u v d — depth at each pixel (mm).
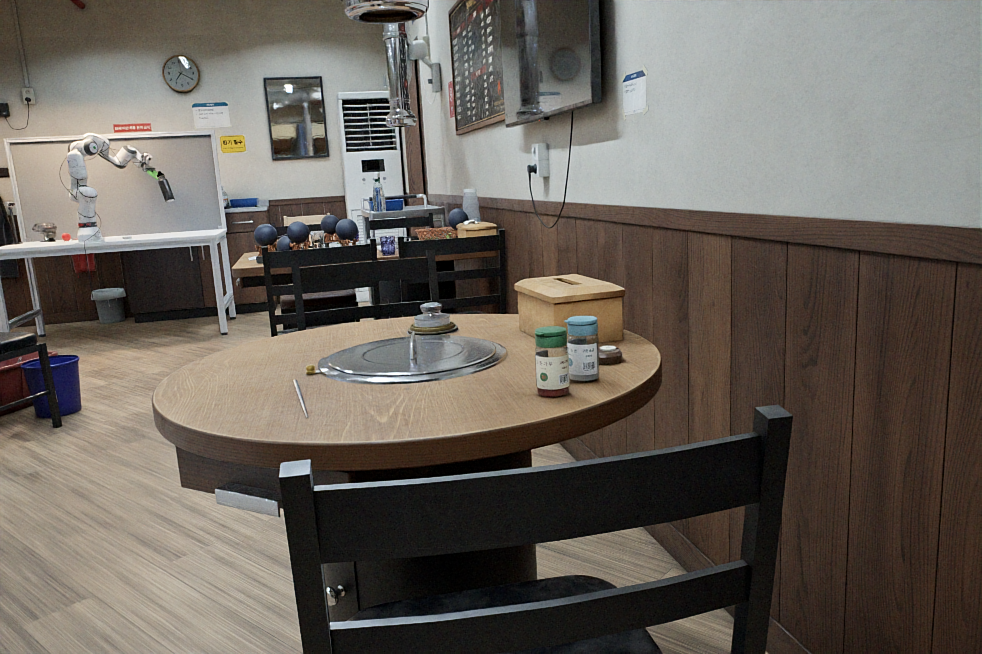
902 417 1213
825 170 1329
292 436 1013
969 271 1062
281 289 2787
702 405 1852
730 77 1588
